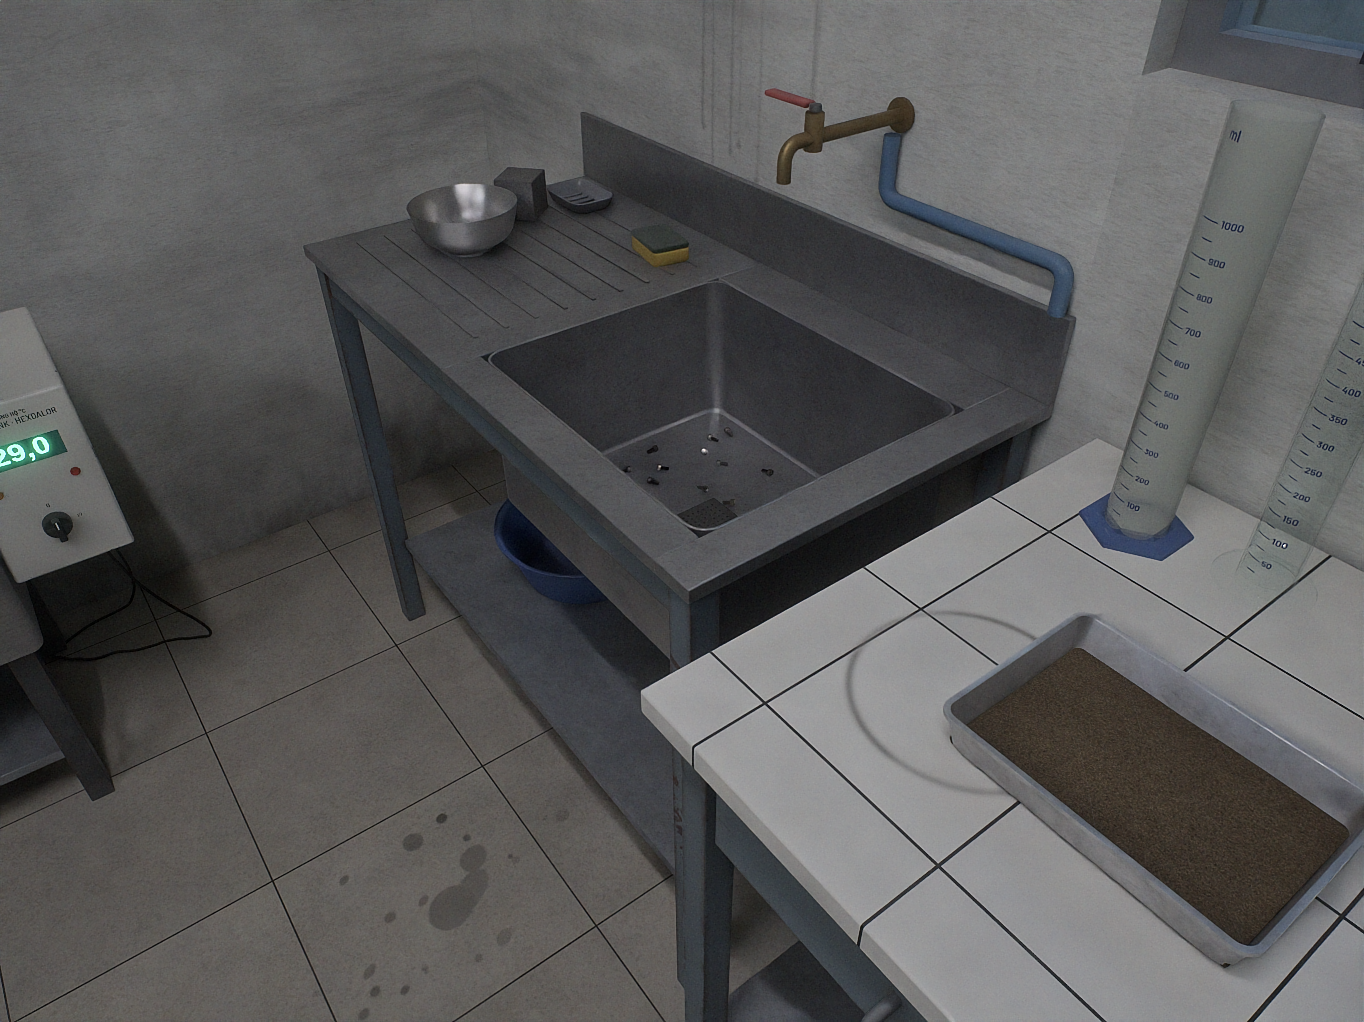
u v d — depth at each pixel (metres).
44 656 2.101
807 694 0.872
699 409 1.668
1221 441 1.077
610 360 1.496
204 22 1.816
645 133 1.740
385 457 1.924
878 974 0.772
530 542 2.002
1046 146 1.116
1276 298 0.974
